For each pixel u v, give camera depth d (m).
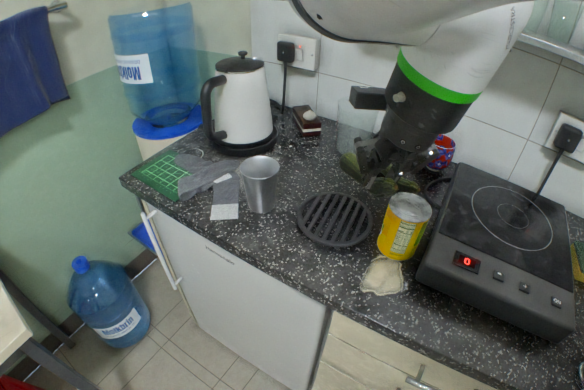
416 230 0.501
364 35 0.205
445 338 0.443
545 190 0.688
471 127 0.723
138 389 1.098
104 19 0.866
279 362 0.960
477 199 0.592
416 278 0.509
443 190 0.713
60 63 0.809
